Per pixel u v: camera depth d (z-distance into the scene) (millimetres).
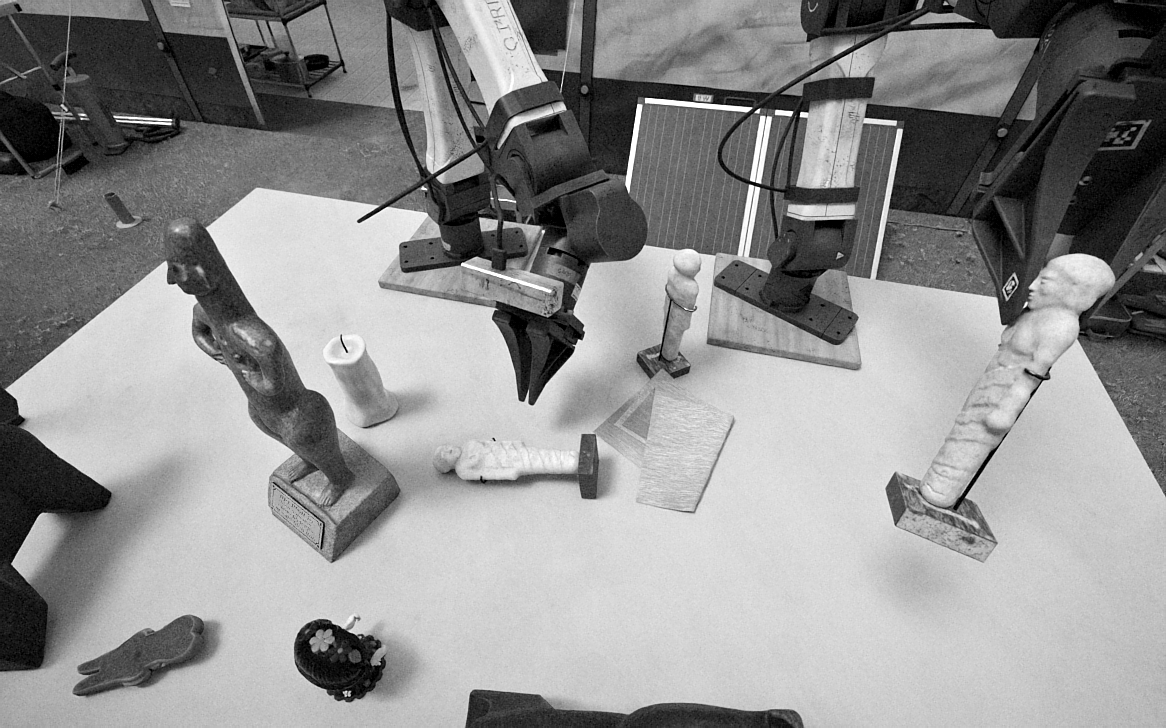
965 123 2234
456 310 774
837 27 549
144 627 483
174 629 462
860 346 735
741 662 470
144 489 576
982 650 479
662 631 486
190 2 2627
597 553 534
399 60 3784
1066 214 320
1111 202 304
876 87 2233
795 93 2324
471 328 749
